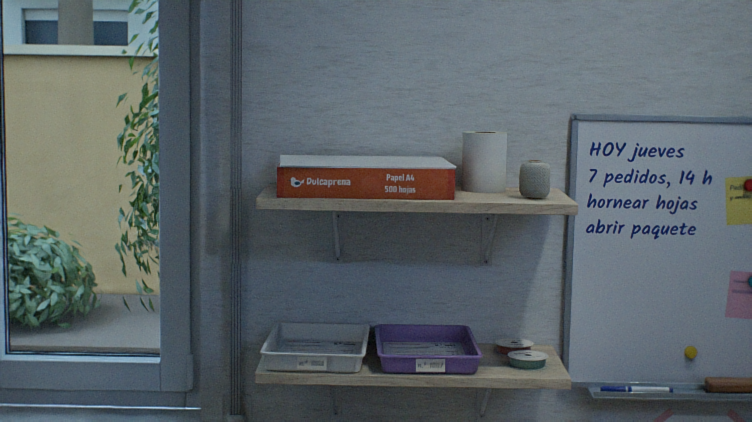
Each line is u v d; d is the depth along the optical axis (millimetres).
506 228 2296
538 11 2242
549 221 2294
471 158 2178
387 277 2310
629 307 2304
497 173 2179
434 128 2272
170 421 2402
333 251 2299
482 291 2312
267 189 2173
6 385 2467
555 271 2306
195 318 2465
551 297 2313
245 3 2243
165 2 2364
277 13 2246
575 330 2311
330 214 2294
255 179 2286
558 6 2241
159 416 2433
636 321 2308
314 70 2259
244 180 2287
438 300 2315
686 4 2239
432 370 2081
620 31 2246
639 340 2313
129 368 2461
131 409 2477
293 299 2316
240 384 2310
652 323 2308
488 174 2173
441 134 2273
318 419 2347
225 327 2324
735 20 2242
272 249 2304
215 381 2338
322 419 2347
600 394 2259
